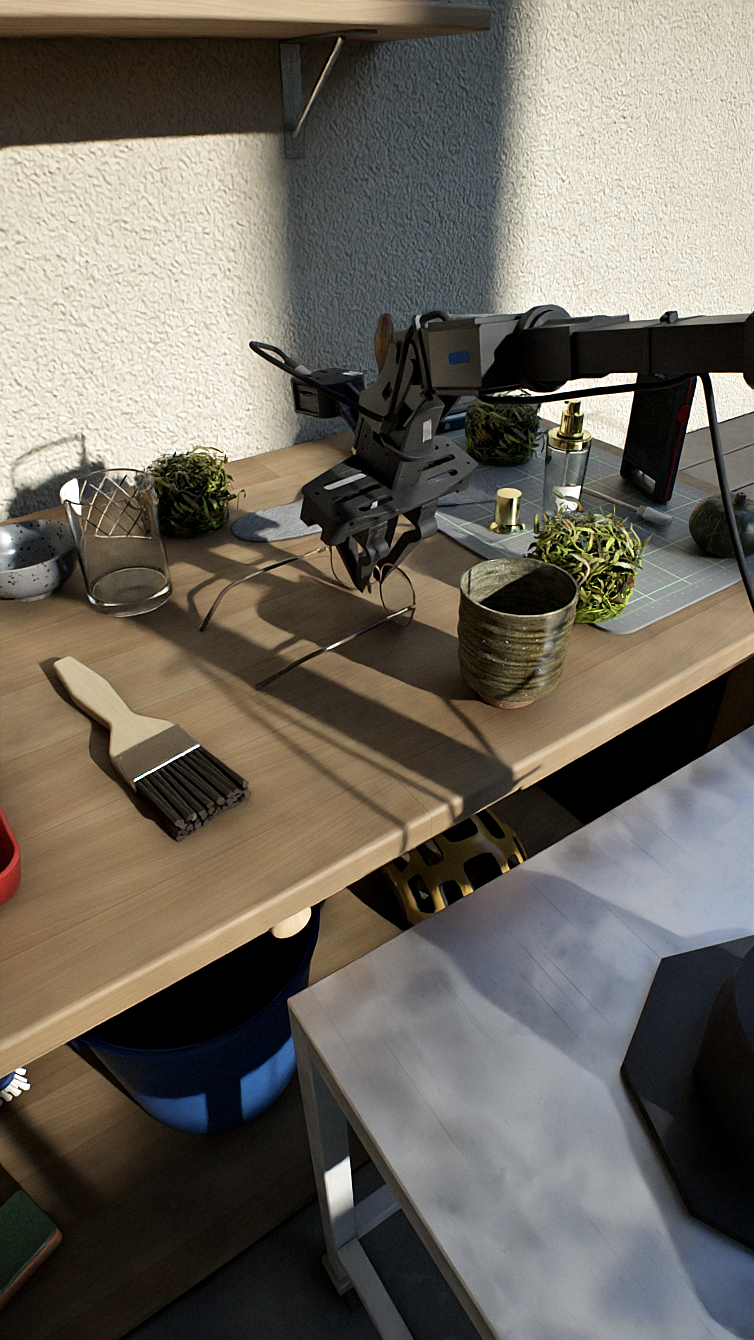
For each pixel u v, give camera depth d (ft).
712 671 2.036
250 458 3.126
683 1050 1.557
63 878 1.460
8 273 2.417
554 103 3.230
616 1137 1.453
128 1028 3.106
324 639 2.088
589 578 2.021
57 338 2.597
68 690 1.874
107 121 2.362
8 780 1.672
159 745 1.689
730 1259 1.285
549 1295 1.253
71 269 2.516
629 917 1.851
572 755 1.808
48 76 2.217
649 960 1.757
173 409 2.957
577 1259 1.294
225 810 1.587
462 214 3.250
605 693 1.888
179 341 2.841
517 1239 1.320
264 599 2.256
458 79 2.939
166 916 1.391
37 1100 2.939
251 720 1.824
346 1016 1.661
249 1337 2.842
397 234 3.126
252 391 3.109
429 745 1.747
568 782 4.761
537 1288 1.261
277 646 2.065
